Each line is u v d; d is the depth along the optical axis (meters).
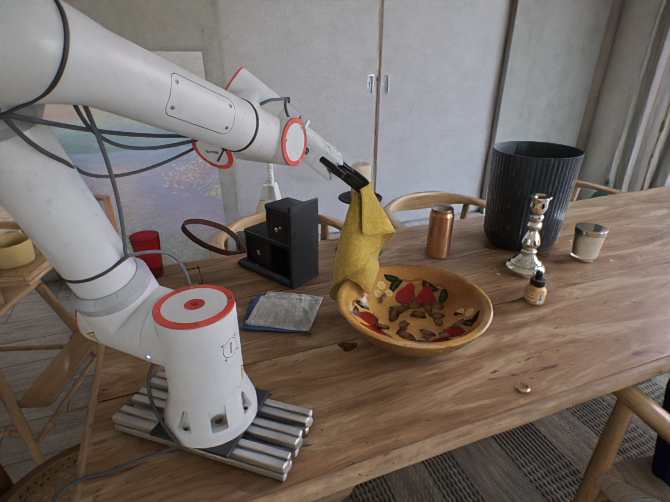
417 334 0.912
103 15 2.274
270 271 1.200
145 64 0.435
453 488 1.446
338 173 0.832
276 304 1.067
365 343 0.940
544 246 1.315
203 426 0.642
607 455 0.969
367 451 0.690
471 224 1.571
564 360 0.892
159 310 0.611
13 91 0.369
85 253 0.562
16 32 0.343
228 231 1.548
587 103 3.732
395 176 3.417
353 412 0.763
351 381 0.834
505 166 1.252
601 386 0.833
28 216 0.508
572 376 0.849
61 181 0.510
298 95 2.878
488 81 3.369
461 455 1.564
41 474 0.992
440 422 0.744
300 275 1.153
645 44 3.364
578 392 0.815
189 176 2.647
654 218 1.626
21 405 1.418
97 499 0.620
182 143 0.633
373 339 0.807
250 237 1.226
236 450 0.656
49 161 0.494
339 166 0.864
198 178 2.669
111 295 0.611
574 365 0.878
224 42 2.590
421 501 1.408
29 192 0.490
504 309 1.063
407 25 2.952
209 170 2.679
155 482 0.643
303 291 1.140
